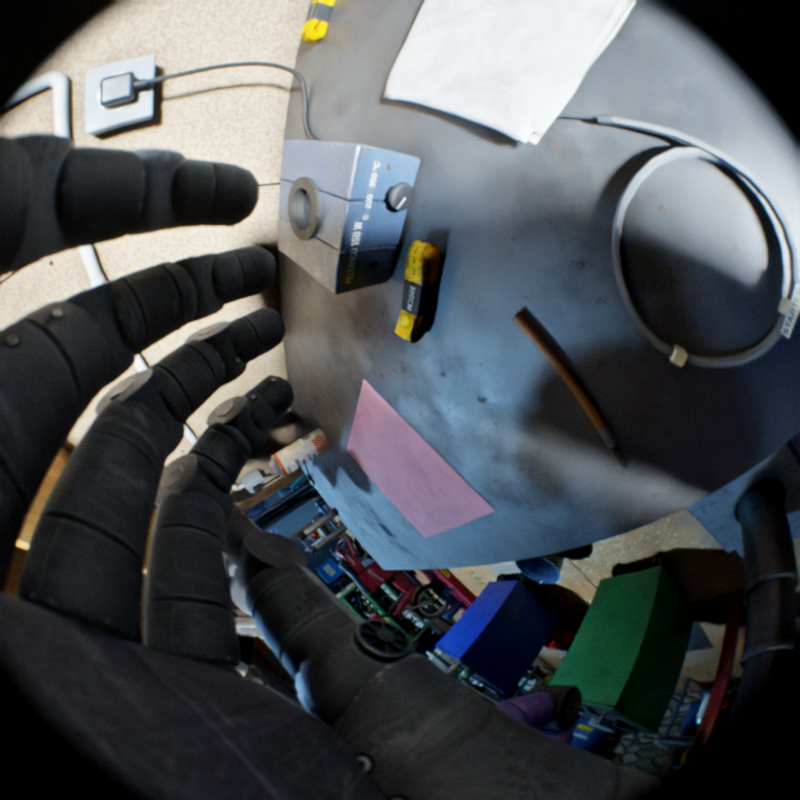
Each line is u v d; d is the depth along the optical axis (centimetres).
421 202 18.5
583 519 19.7
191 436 54.0
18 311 10.1
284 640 5.2
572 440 18.2
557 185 10.8
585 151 8.2
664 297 9.2
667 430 11.5
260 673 15.7
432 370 27.3
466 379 24.4
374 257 21.5
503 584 166.6
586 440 17.2
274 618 5.8
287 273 42.6
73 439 27.4
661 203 6.7
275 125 23.2
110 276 21.6
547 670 204.2
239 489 89.8
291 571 7.7
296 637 5.2
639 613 54.3
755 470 22.4
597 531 18.7
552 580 113.7
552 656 186.6
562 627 135.8
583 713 38.0
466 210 16.3
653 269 9.0
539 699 23.0
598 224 10.4
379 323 30.3
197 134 17.2
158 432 6.2
